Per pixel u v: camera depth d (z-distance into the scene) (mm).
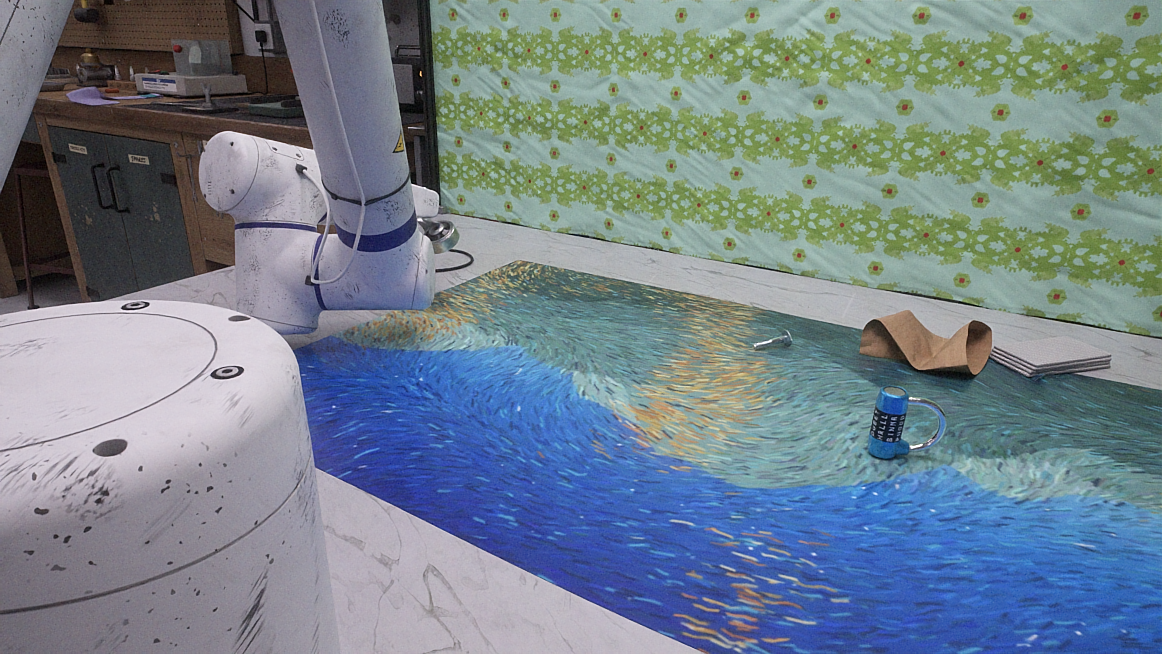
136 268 2550
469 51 1552
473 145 1626
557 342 1015
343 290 928
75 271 2799
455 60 1577
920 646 519
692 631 529
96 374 234
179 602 208
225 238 2218
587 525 640
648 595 562
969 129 1115
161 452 198
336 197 821
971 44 1078
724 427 803
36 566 181
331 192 825
